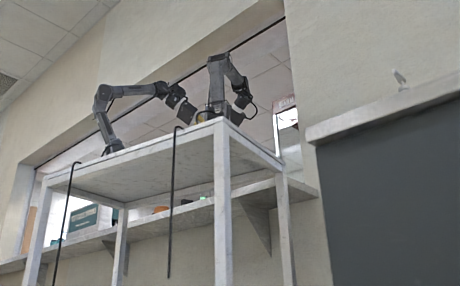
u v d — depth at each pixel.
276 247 1.556
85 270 2.527
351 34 1.625
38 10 3.669
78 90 3.619
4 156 4.631
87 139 3.666
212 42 2.454
